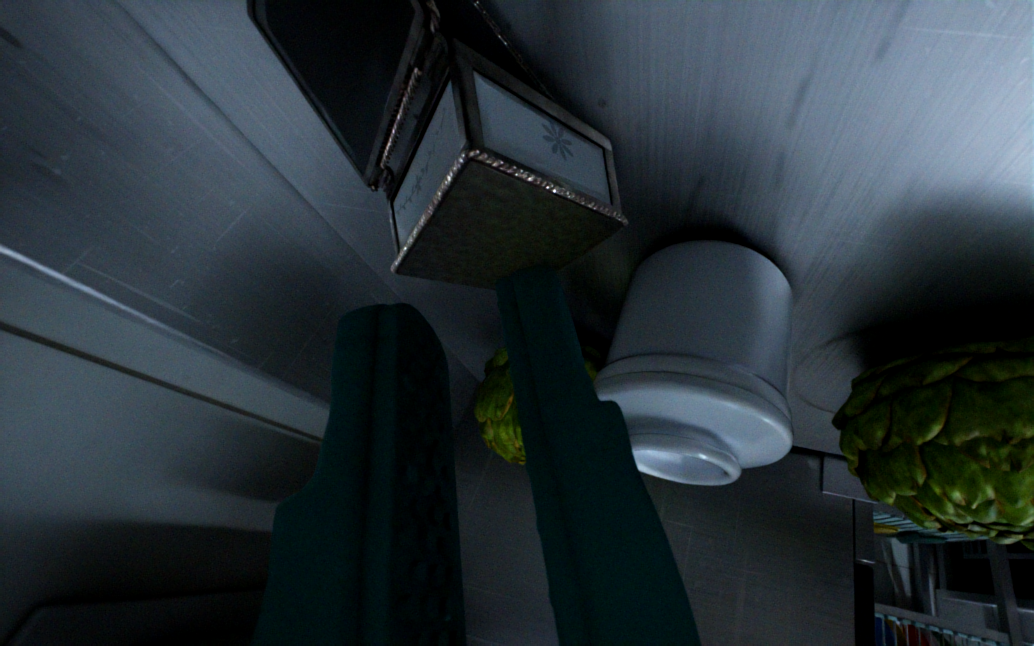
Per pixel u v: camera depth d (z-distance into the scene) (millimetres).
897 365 187
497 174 98
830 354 226
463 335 314
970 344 161
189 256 163
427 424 58
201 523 204
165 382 179
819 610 334
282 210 195
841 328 202
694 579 346
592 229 134
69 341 149
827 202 140
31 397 143
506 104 102
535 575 348
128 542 177
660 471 188
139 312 152
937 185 126
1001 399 145
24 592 150
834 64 104
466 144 92
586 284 216
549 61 118
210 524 209
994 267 149
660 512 372
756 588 342
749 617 333
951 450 156
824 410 294
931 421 156
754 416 131
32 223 124
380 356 55
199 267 167
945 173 122
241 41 133
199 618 207
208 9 126
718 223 159
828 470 385
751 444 151
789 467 390
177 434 187
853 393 203
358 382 52
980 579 1644
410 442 51
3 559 144
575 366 53
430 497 52
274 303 200
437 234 122
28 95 119
